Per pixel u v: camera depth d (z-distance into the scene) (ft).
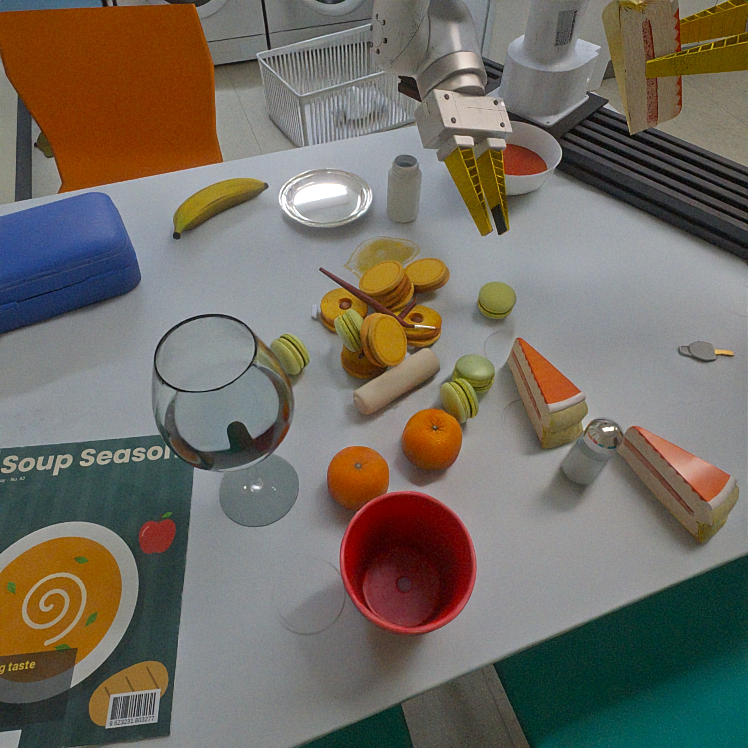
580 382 2.081
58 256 2.096
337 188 2.753
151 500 1.771
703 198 2.539
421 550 1.654
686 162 2.756
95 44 3.563
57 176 6.749
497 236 2.567
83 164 4.041
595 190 2.783
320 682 1.485
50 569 1.639
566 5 2.515
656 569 1.674
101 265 2.151
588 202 2.725
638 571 1.670
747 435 1.954
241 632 1.556
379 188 2.770
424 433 1.769
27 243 2.137
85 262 2.113
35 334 2.185
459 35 1.950
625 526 1.752
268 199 2.707
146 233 2.548
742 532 1.746
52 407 1.986
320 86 7.709
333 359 2.130
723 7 1.739
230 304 2.293
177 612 1.574
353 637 1.552
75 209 2.261
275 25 8.214
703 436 1.950
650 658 2.359
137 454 1.866
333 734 2.173
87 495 1.778
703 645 2.394
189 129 3.998
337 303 2.228
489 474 1.853
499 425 1.966
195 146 4.075
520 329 2.233
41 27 3.465
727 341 2.209
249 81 8.178
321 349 2.159
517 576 1.657
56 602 1.586
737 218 2.478
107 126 3.912
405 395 2.036
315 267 2.429
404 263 2.452
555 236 2.572
